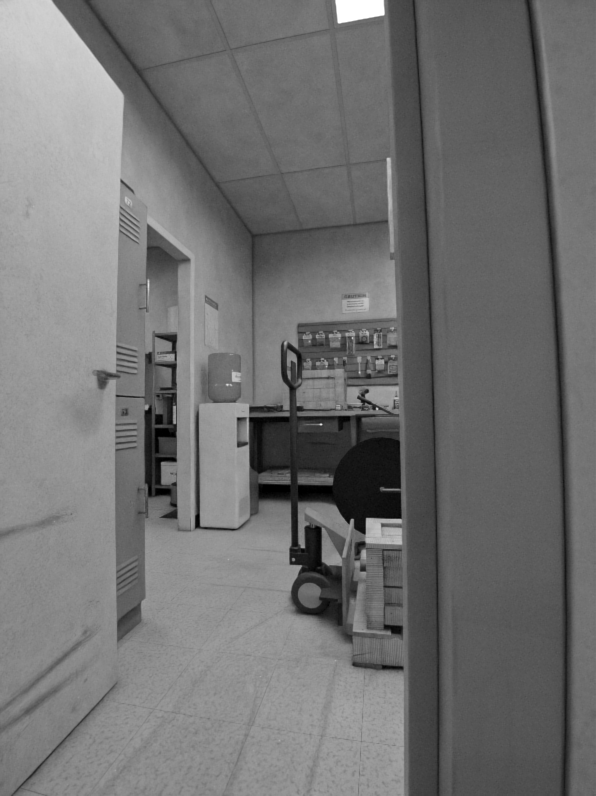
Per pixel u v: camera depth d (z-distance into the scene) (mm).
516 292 121
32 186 921
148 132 2401
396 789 834
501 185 123
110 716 1058
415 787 146
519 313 120
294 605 1719
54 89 984
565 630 114
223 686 1191
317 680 1216
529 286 120
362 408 3817
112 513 1212
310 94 2485
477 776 116
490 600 118
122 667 1281
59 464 1001
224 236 3660
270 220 4171
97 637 1117
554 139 117
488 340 122
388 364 4074
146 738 984
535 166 121
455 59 127
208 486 2914
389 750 941
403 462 160
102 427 1177
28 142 907
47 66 958
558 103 117
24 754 842
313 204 3859
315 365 4290
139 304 1597
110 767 892
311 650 1380
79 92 1079
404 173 158
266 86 2414
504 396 120
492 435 120
